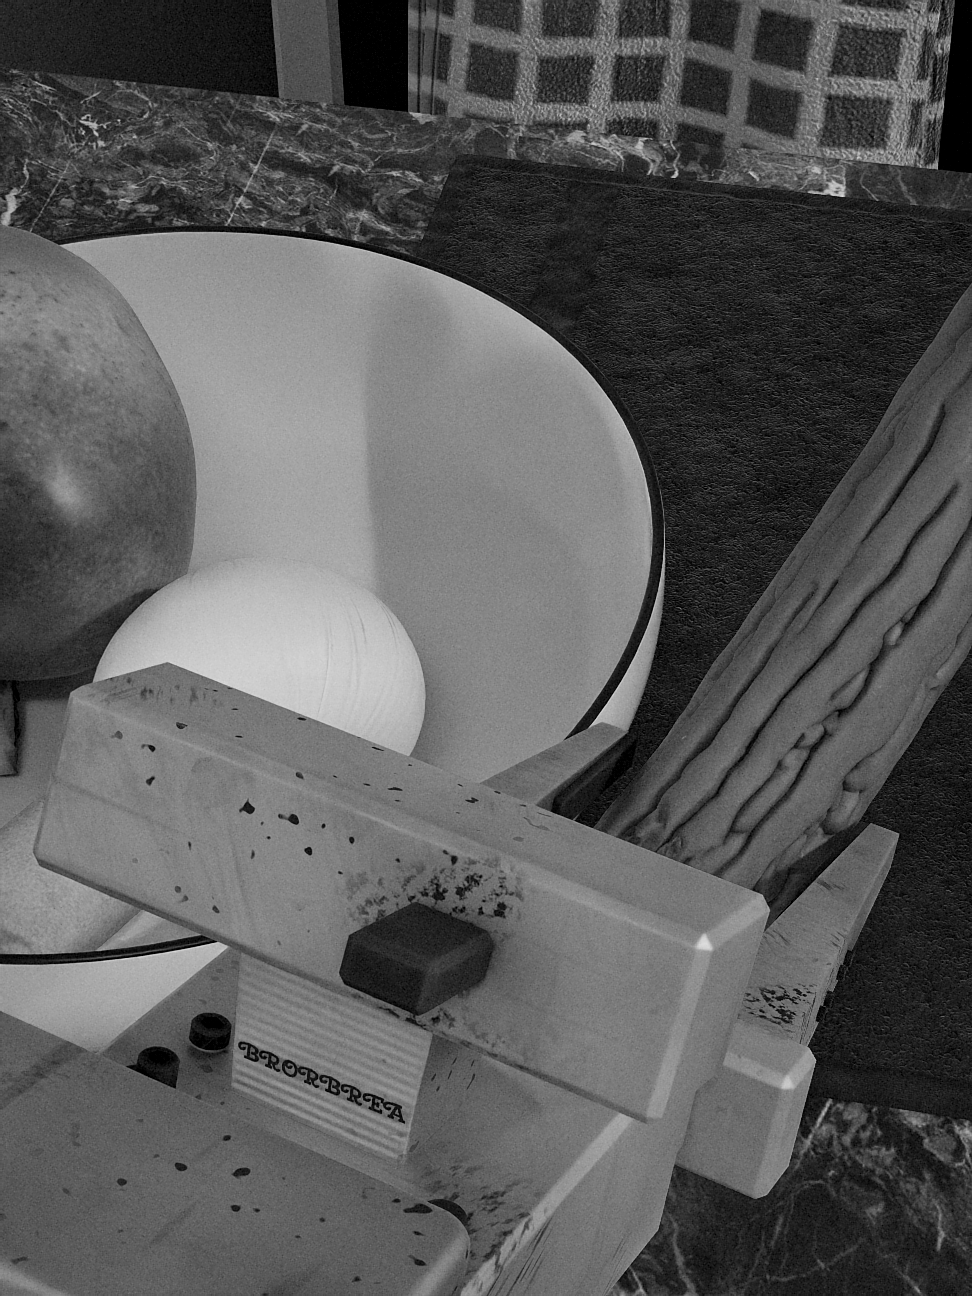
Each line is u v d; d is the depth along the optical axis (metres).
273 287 0.910
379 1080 0.375
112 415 0.795
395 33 1.284
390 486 0.905
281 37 1.294
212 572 0.771
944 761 0.841
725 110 1.195
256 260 0.906
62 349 0.795
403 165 1.062
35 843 0.385
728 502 0.922
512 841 0.365
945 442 0.507
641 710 0.858
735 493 0.925
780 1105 0.428
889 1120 0.757
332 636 0.757
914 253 1.011
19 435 0.779
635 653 0.755
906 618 0.508
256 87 1.830
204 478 0.919
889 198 1.041
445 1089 0.383
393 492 0.904
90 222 1.042
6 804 0.829
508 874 0.358
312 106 1.090
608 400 0.830
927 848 0.817
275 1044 0.381
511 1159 0.384
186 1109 0.302
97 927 0.777
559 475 0.868
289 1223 0.288
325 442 0.916
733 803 0.506
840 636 0.507
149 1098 0.303
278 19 1.288
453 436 0.898
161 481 0.804
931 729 0.849
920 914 0.800
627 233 1.023
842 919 0.480
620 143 1.068
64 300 0.807
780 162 1.058
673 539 0.910
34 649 0.797
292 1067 0.381
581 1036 0.357
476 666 0.854
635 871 0.366
